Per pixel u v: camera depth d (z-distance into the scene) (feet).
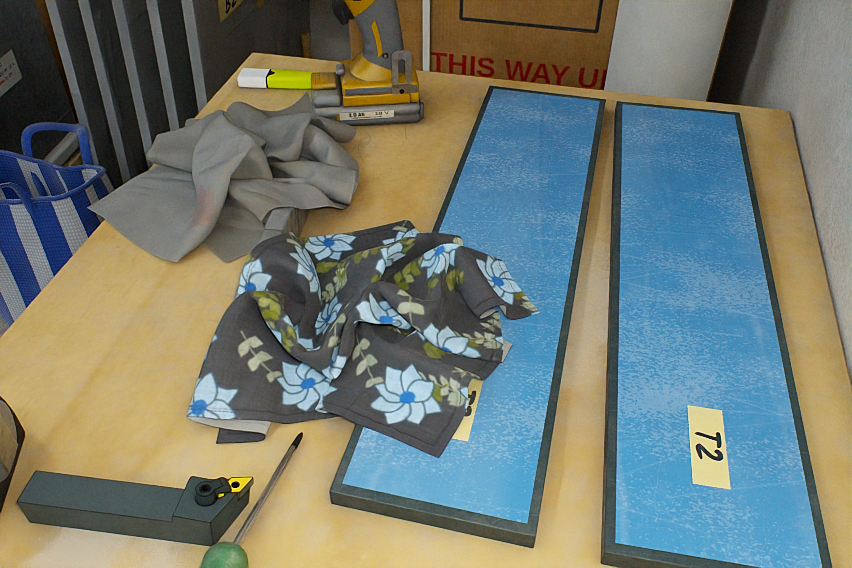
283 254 2.121
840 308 2.252
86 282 2.336
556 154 2.764
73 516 1.692
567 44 4.218
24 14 5.948
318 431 1.930
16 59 5.912
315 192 2.475
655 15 3.335
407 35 4.391
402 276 2.195
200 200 2.484
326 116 2.947
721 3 3.298
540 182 2.636
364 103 2.940
